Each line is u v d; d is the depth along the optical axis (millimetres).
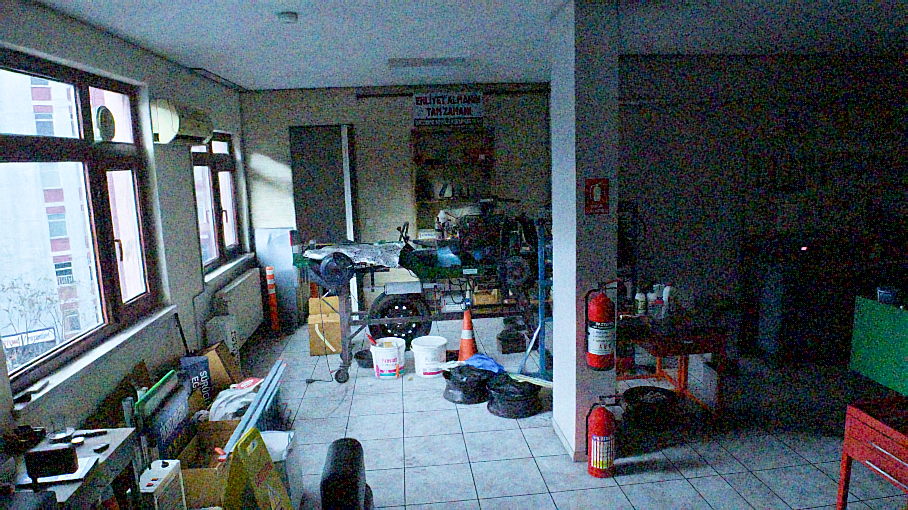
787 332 4782
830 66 5134
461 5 3195
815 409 4057
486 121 6688
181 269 4483
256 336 6353
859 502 2940
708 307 3743
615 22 3111
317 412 4351
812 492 3061
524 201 6881
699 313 5201
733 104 5101
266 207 6598
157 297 4170
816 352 4853
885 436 2168
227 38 3758
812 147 5205
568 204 3382
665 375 4577
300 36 3811
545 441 3788
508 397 4136
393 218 6762
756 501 3014
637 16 3557
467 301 6886
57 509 1819
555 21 3439
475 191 6672
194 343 4678
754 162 5172
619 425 3970
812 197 5235
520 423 4063
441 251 5001
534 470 3438
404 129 6612
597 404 3310
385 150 6628
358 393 4692
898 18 3633
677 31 4021
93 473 2108
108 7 2879
